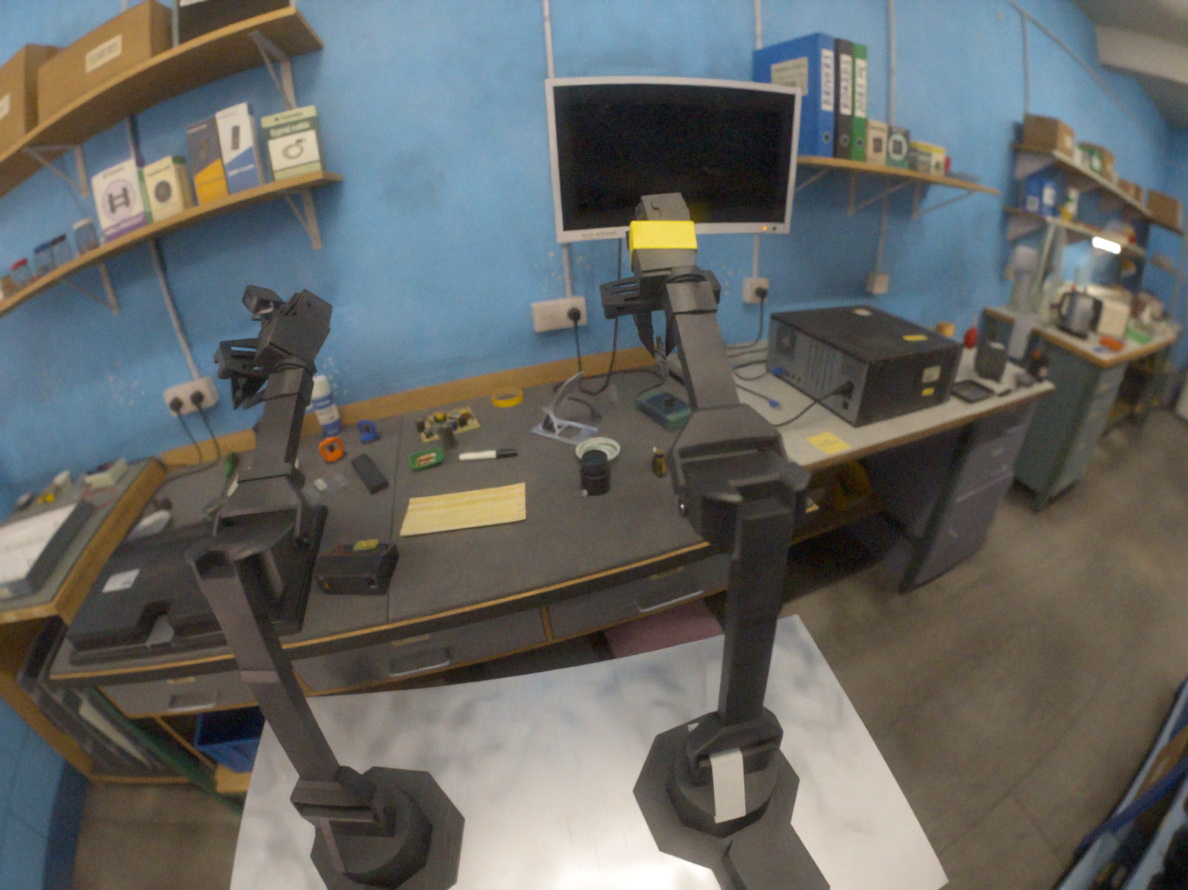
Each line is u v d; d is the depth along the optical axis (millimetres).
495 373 1340
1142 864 261
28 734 721
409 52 867
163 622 619
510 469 1019
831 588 1643
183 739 898
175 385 1061
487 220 1142
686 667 686
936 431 1036
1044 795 816
